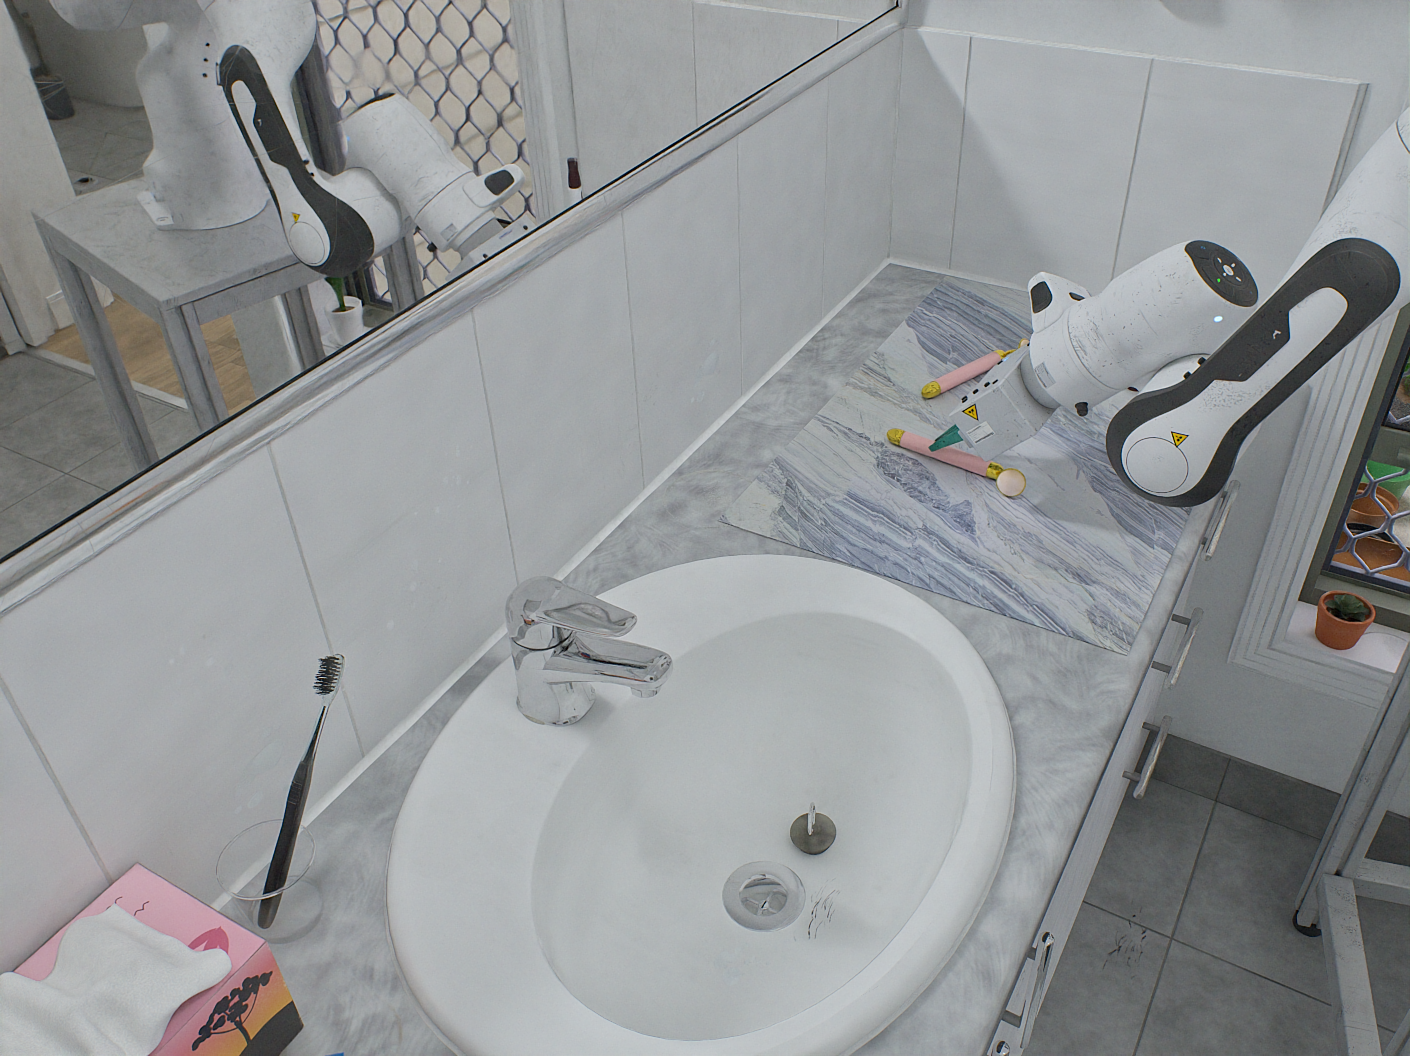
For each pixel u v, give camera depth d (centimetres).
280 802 86.9
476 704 96.6
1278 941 165.1
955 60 142.6
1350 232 84.0
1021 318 147.6
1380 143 84.6
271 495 77.6
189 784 78.6
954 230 154.6
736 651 104.6
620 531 116.5
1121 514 115.9
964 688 96.6
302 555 81.7
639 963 91.4
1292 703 168.6
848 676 106.7
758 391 136.3
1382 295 83.2
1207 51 129.1
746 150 119.2
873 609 104.2
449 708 98.5
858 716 106.7
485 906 81.5
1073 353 104.4
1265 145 130.4
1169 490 95.6
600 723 94.9
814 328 146.9
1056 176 144.0
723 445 127.8
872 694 106.0
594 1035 74.0
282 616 81.6
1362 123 125.4
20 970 69.9
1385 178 83.0
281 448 77.1
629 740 98.6
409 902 82.0
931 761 100.7
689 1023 87.4
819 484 121.4
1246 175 133.1
